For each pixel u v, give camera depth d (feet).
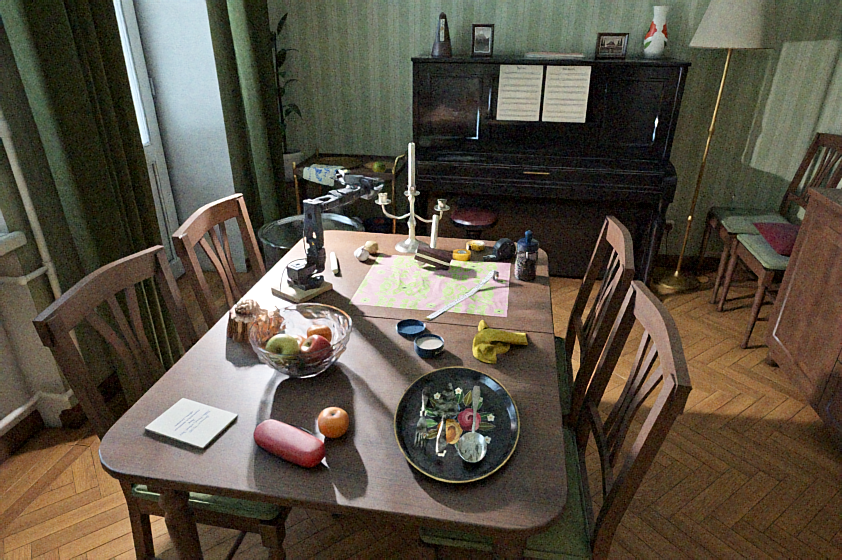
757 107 10.386
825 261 7.111
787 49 9.893
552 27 10.378
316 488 3.180
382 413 3.786
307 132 12.104
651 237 9.907
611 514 3.653
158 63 9.901
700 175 10.358
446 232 11.272
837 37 9.687
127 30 9.332
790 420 7.452
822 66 9.917
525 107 9.796
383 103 11.543
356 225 9.541
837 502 6.189
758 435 7.180
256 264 6.555
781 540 5.733
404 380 4.131
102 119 6.317
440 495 3.138
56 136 5.734
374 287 5.547
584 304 6.060
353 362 4.343
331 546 5.638
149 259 4.742
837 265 6.847
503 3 10.340
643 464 3.420
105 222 6.541
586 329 5.636
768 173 10.867
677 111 9.523
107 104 6.238
